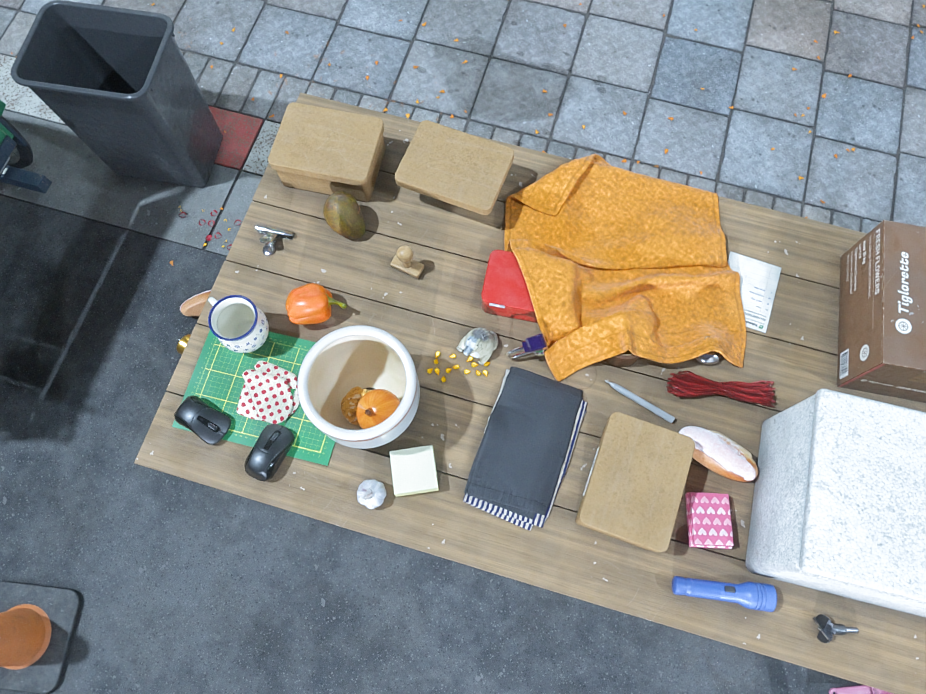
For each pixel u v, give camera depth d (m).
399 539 1.154
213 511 1.926
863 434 0.991
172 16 2.498
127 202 2.244
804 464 1.006
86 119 1.943
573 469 1.193
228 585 1.863
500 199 1.365
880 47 2.466
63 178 2.272
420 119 2.356
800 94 2.397
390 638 1.822
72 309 2.122
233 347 1.197
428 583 1.867
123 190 2.258
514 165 1.391
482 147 1.298
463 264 1.319
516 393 1.223
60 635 1.801
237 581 1.866
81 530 1.908
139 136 1.988
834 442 0.987
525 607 1.848
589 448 1.205
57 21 1.917
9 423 2.005
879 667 1.093
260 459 1.154
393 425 1.055
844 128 2.352
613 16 2.505
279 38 2.466
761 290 1.302
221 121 2.346
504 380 1.240
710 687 1.786
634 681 1.791
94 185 2.264
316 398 1.160
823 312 1.290
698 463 1.197
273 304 1.291
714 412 1.227
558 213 1.332
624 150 2.319
